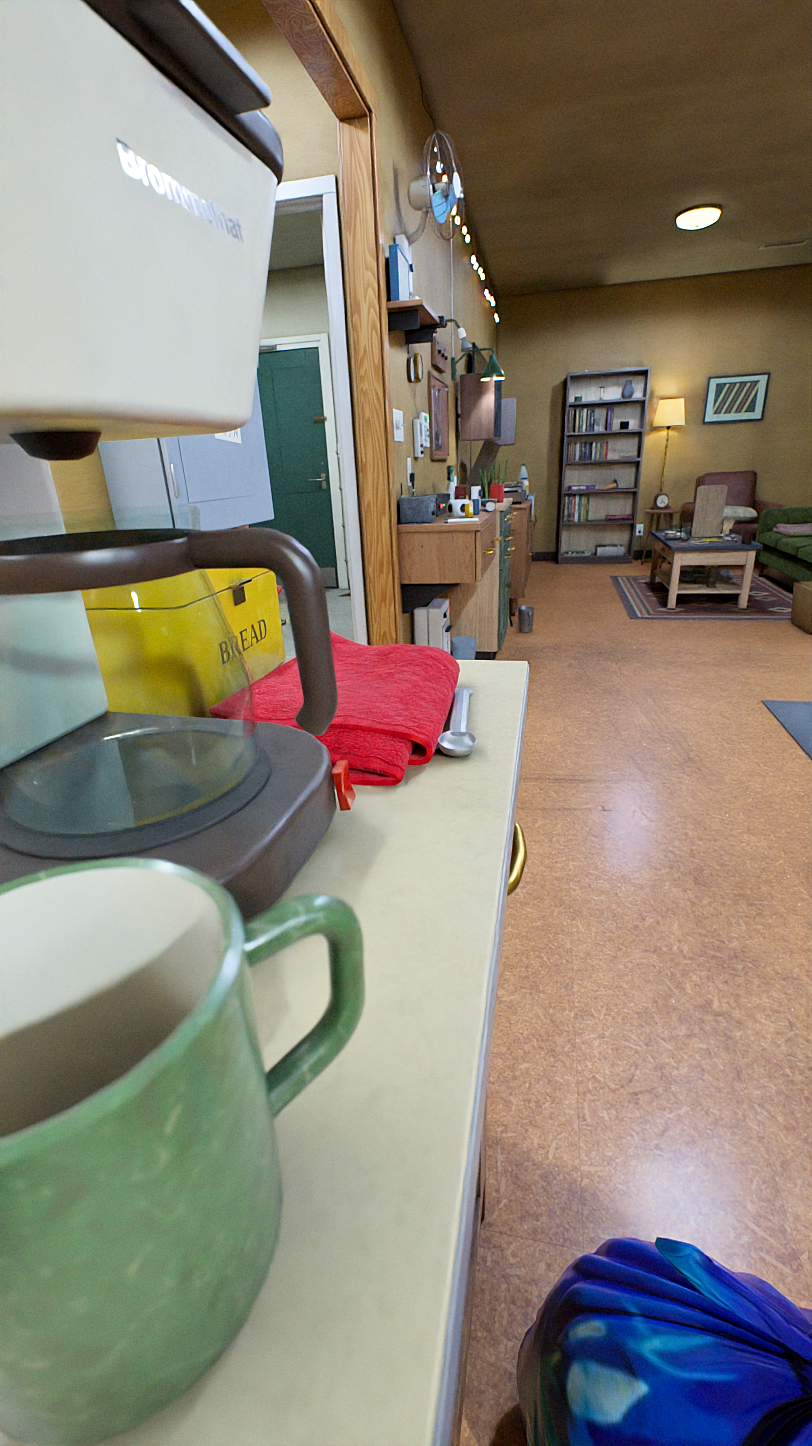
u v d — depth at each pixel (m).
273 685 0.472
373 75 2.038
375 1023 0.225
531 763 2.399
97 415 0.199
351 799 0.346
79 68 0.160
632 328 6.115
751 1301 0.490
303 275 5.069
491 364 3.724
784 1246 0.912
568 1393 0.571
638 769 2.313
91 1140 0.099
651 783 2.211
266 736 0.368
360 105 1.948
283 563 0.256
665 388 6.250
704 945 1.475
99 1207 0.104
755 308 5.849
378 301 2.212
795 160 3.601
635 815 2.020
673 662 3.472
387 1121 0.191
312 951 0.260
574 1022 1.291
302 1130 0.190
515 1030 1.279
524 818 2.034
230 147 0.222
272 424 5.585
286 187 2.254
